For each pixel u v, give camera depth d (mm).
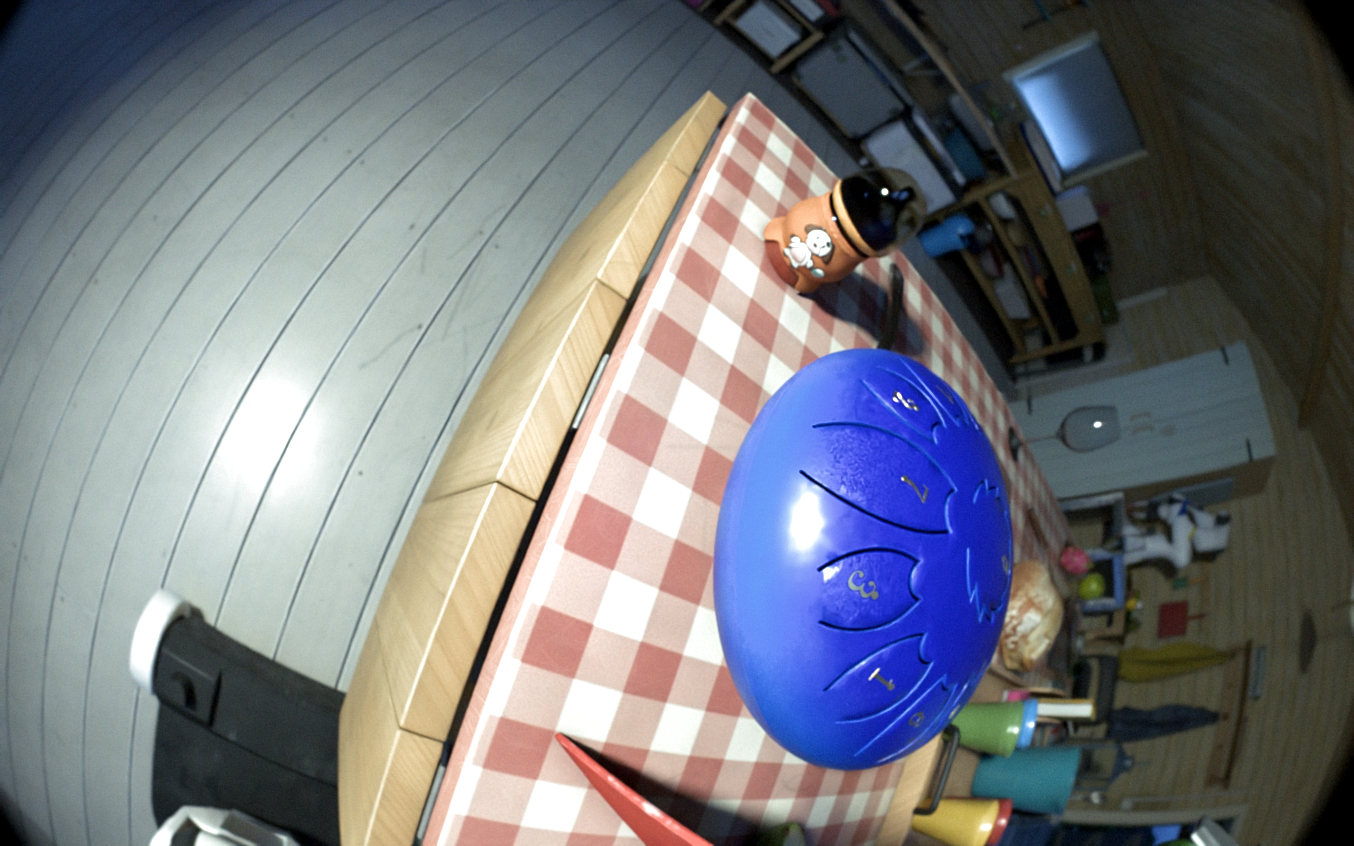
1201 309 1982
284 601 689
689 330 357
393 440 881
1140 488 1843
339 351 841
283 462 741
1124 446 1995
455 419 963
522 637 247
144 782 352
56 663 292
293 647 677
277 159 778
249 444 704
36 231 335
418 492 891
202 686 422
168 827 150
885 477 229
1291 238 716
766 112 498
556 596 264
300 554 729
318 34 832
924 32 1646
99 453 482
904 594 212
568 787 238
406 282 944
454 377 977
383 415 877
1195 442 1561
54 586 344
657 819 156
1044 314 2742
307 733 519
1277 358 1250
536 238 1147
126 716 387
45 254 369
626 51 1484
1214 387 1513
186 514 599
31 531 323
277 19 748
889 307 520
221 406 677
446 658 252
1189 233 1843
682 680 298
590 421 312
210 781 388
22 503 313
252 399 719
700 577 322
